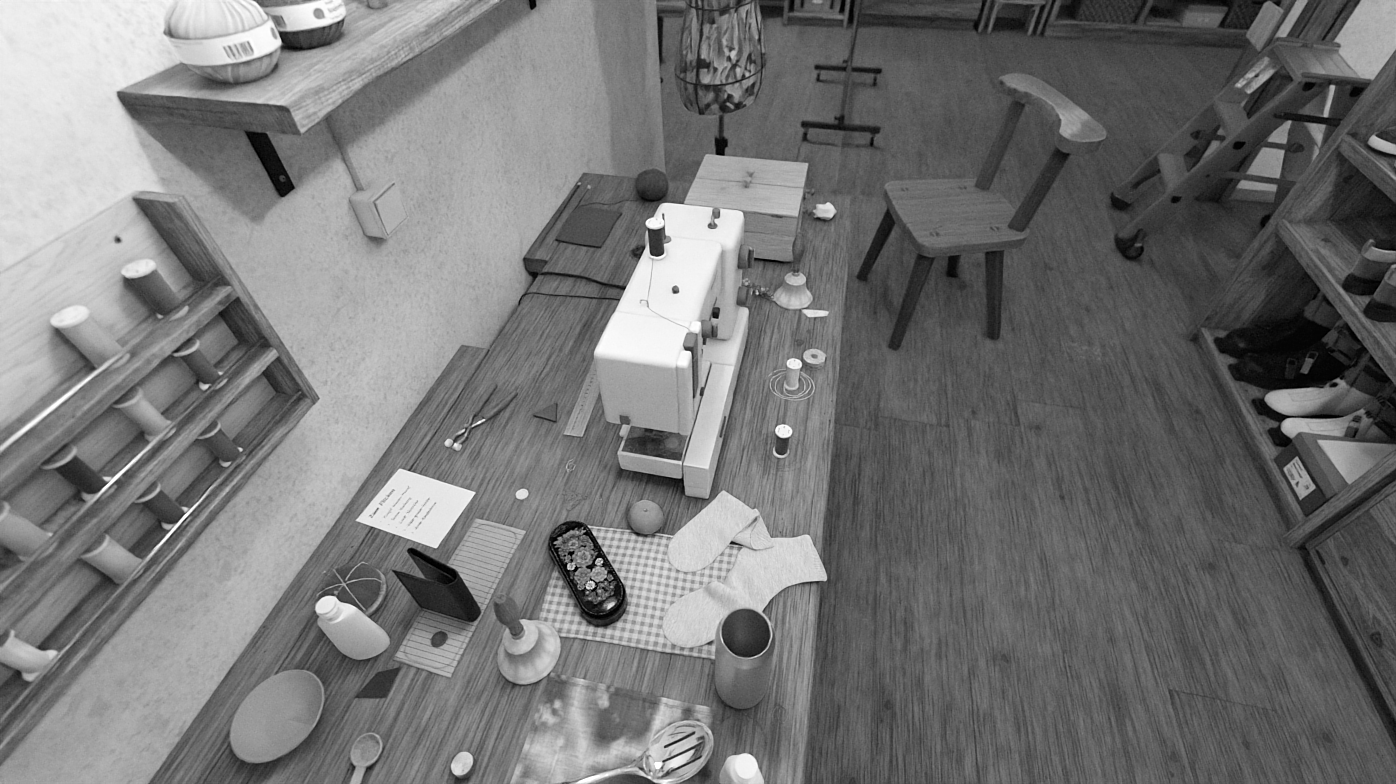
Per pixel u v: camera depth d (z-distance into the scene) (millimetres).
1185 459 1946
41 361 553
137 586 622
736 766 607
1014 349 2304
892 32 4804
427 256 1098
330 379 912
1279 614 1601
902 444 2000
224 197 710
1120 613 1607
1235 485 1876
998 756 1385
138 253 619
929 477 1910
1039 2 4543
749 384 1154
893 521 1804
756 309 1306
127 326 619
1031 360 2262
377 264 975
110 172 593
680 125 3683
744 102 1750
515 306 1456
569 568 865
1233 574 1678
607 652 817
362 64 635
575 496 986
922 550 1738
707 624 835
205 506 687
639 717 761
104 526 578
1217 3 4427
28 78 523
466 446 1060
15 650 538
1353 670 1503
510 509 972
